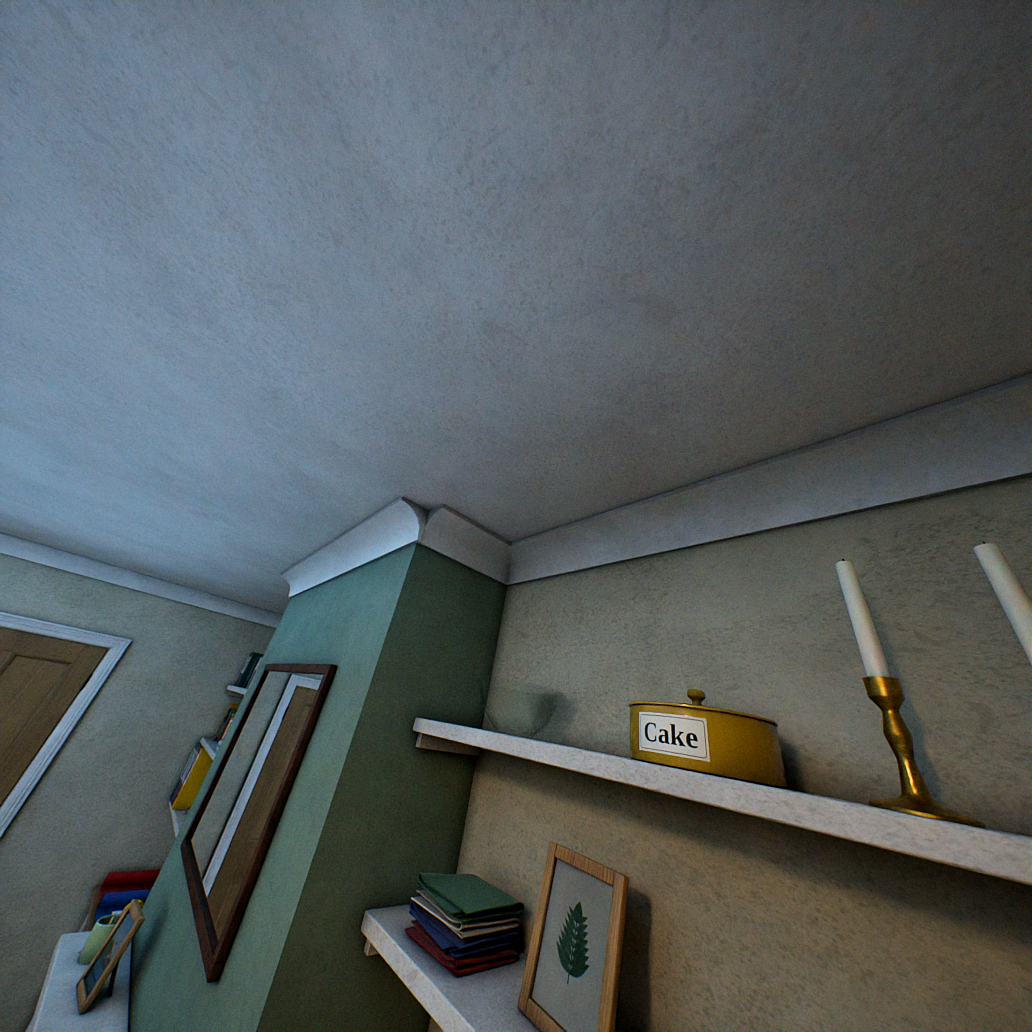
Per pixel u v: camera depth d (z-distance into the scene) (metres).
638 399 0.630
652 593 0.848
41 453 1.185
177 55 0.367
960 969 0.391
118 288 0.610
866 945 0.438
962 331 0.463
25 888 1.958
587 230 0.436
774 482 0.715
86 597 2.377
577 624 0.963
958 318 0.451
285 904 0.708
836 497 0.657
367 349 0.633
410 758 0.886
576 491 0.888
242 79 0.374
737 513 0.769
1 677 2.089
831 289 0.447
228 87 0.381
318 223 0.477
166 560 2.106
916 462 0.590
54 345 0.750
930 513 0.570
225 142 0.421
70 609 2.319
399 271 0.512
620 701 0.787
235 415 0.851
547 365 0.602
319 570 1.644
